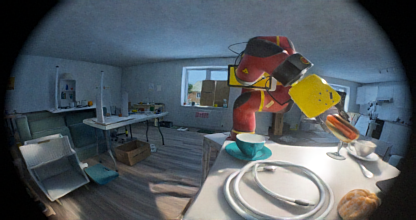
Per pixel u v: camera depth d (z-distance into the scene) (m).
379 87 1.802
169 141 2.413
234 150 0.365
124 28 1.338
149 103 3.804
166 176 1.273
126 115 1.407
